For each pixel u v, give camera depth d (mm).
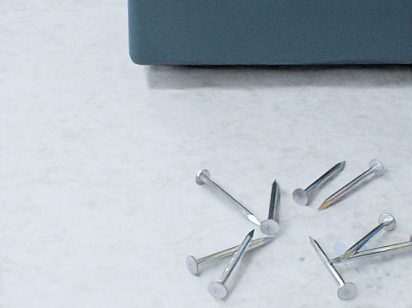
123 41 627
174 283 452
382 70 603
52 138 542
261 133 548
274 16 562
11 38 629
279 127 553
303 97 578
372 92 583
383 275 458
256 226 485
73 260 464
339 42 571
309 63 578
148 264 462
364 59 577
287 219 489
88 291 447
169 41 567
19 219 487
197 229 482
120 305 440
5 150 533
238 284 452
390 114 564
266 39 568
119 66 603
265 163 526
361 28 567
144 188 508
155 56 571
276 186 504
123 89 582
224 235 479
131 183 511
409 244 467
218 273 458
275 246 473
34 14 655
